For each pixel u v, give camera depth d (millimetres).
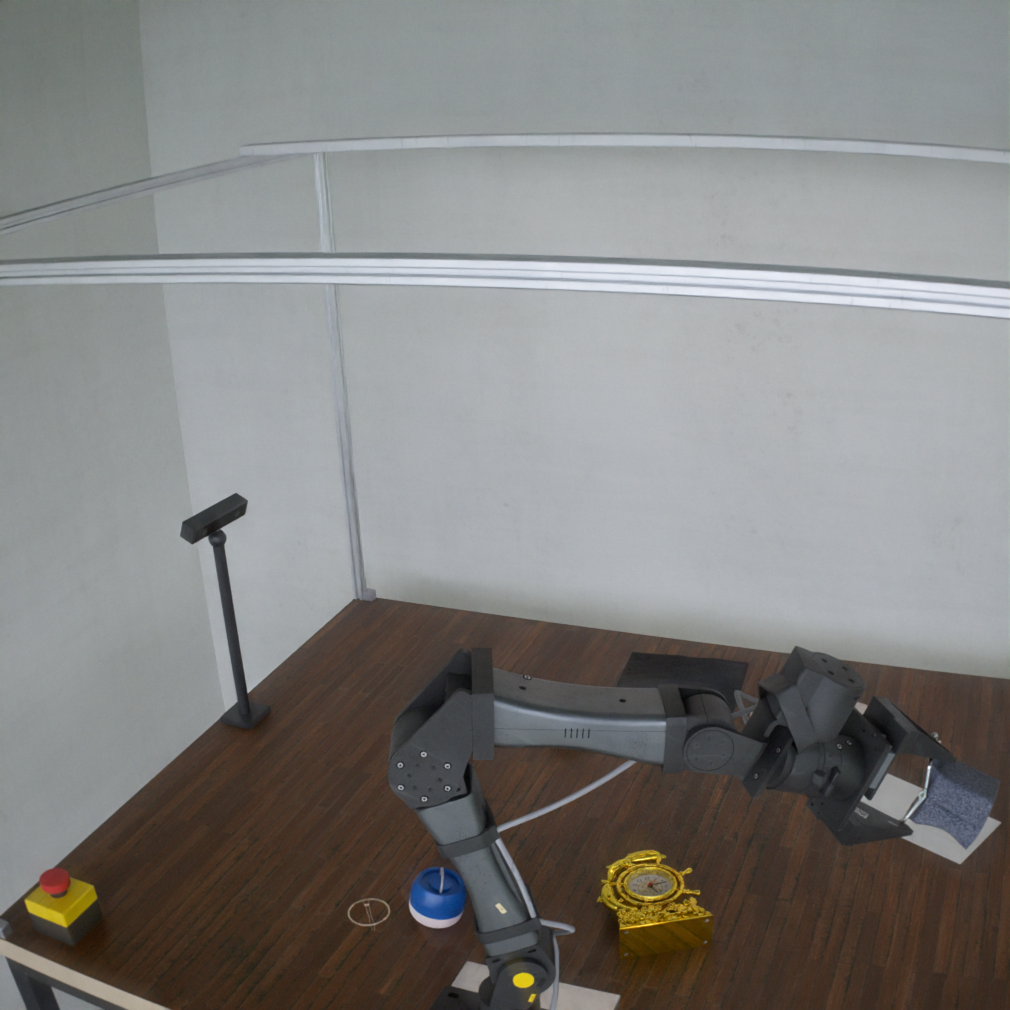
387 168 2153
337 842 1583
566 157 2022
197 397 2502
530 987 1149
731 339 2032
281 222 2275
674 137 1532
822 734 1054
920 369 1924
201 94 2237
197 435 2539
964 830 1106
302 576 2567
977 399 1903
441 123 2082
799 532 2110
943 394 1923
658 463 2166
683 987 1293
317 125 2172
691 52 1874
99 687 2365
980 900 1374
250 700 1943
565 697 1064
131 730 2474
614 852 1538
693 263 764
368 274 841
